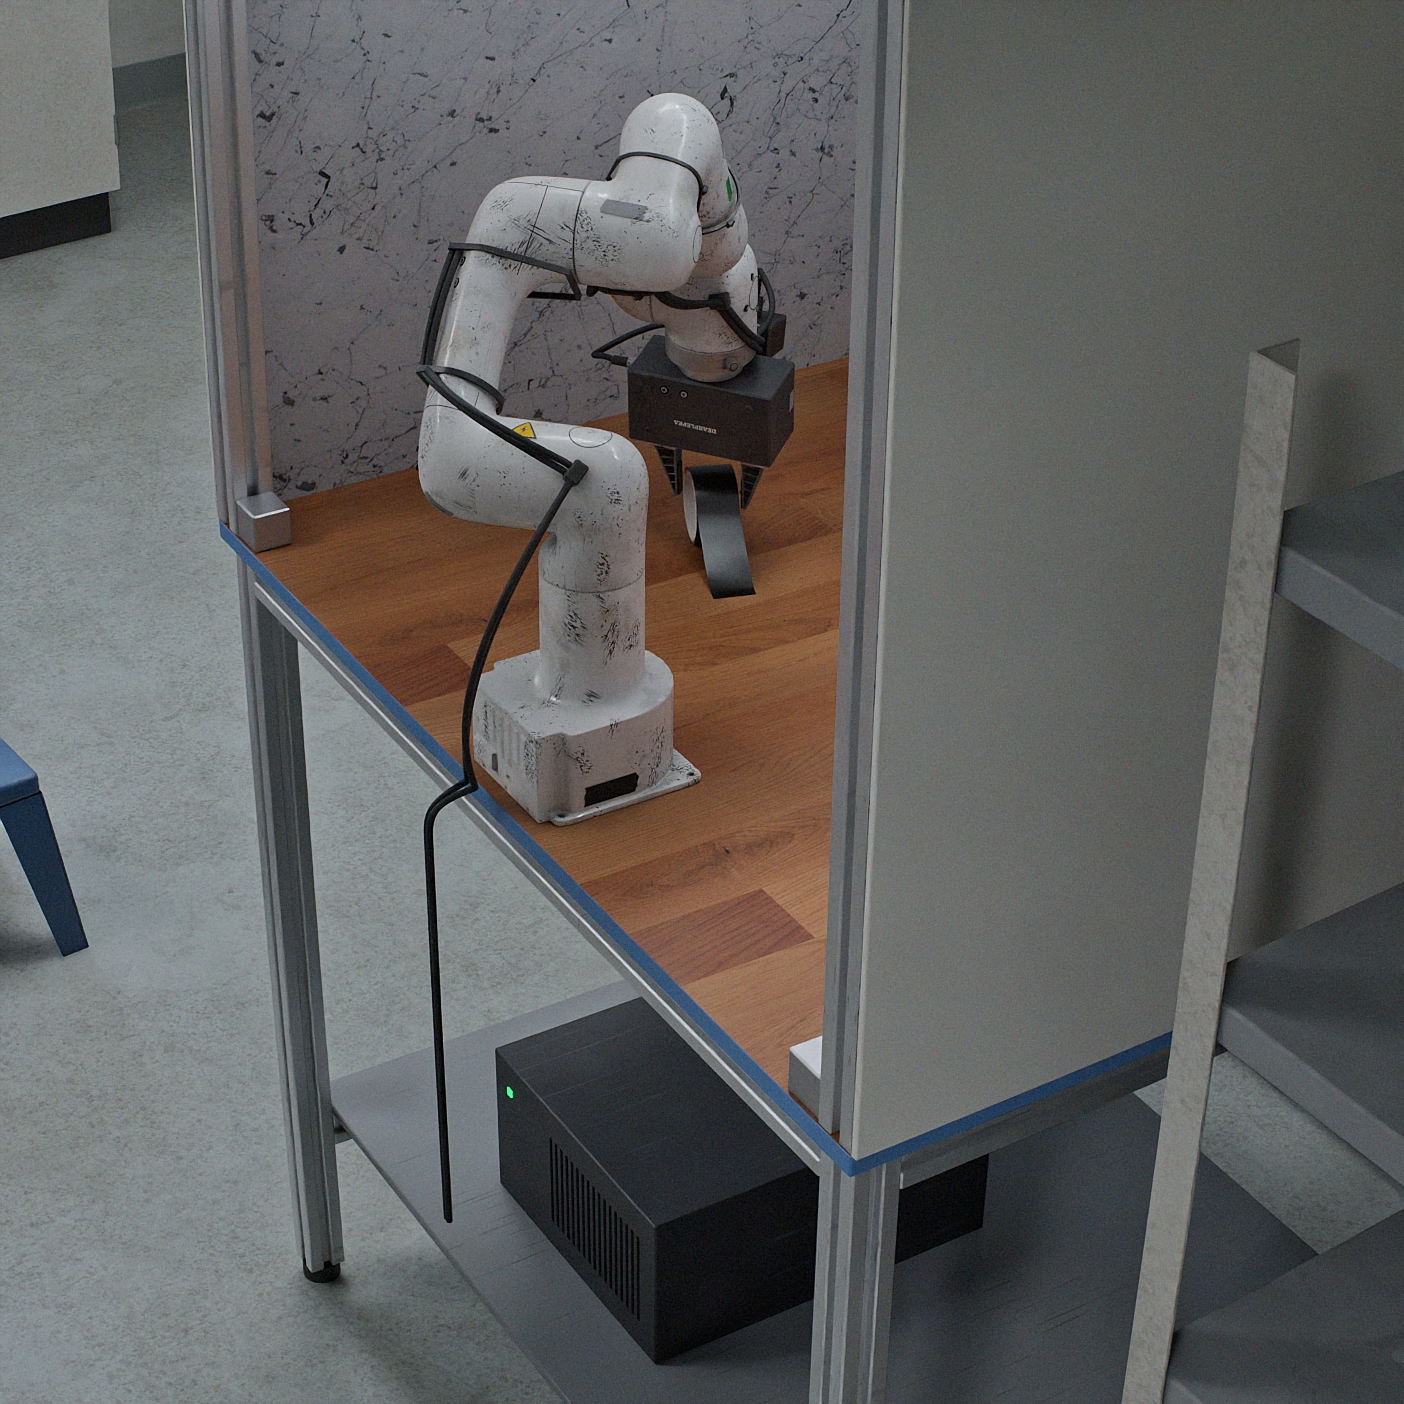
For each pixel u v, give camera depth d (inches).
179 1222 124.31
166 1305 119.81
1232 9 63.73
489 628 83.11
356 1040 135.46
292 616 101.61
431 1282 121.49
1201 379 68.47
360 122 99.78
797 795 89.19
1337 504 62.35
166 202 223.85
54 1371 116.17
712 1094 107.53
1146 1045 79.40
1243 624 62.24
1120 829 74.25
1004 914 73.33
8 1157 127.63
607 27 103.30
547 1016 122.29
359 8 97.69
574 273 87.34
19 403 193.11
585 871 85.62
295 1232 120.99
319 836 149.78
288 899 111.04
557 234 86.65
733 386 97.99
